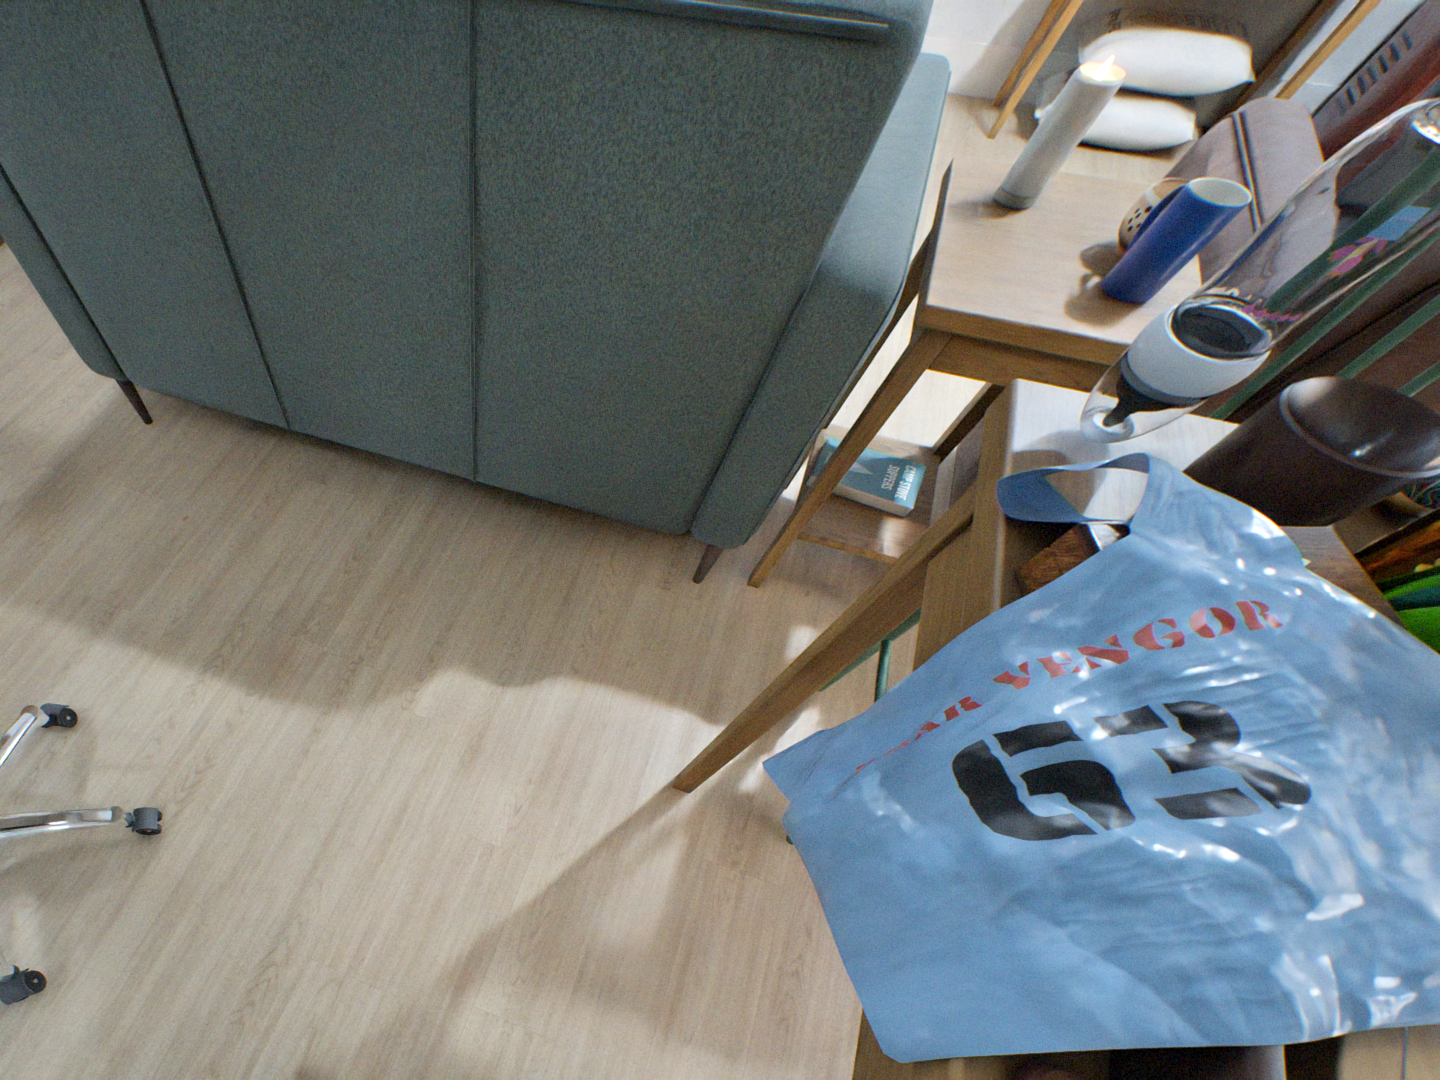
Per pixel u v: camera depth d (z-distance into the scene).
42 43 0.778
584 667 1.174
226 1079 0.891
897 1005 0.250
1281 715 0.228
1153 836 0.222
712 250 0.704
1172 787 0.230
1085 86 0.685
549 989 0.933
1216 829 0.215
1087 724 0.249
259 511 1.364
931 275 0.736
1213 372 0.292
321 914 0.988
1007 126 2.024
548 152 0.677
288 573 1.287
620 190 0.685
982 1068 0.223
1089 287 0.717
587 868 1.010
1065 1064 0.223
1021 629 0.290
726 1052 0.892
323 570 1.289
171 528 1.348
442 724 1.129
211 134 0.798
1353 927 0.198
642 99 0.613
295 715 1.143
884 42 0.528
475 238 0.791
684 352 0.817
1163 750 0.236
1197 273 0.724
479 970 0.947
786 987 0.927
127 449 1.458
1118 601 0.262
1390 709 0.222
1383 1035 0.201
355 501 1.371
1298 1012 0.186
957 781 0.270
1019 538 0.327
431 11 0.616
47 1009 0.936
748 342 0.778
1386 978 0.194
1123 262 0.687
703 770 0.953
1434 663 0.224
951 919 0.249
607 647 1.192
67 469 1.434
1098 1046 0.202
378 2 0.626
